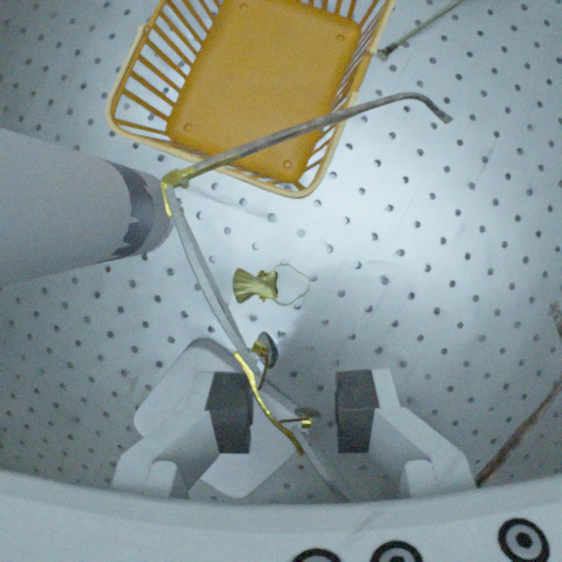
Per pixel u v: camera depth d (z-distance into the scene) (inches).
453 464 2.75
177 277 12.05
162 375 12.50
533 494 2.09
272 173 11.24
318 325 12.01
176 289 12.10
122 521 2.15
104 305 12.30
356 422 3.60
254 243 12.26
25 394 12.99
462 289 11.63
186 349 11.47
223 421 3.66
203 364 11.37
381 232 11.55
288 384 12.30
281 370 12.25
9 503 2.18
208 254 11.91
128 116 11.48
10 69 11.42
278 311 12.02
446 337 11.85
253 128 11.23
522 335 11.70
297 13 10.63
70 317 12.44
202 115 11.25
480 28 10.49
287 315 12.02
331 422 12.72
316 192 11.51
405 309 11.80
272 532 2.11
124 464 2.93
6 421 13.25
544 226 11.21
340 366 12.14
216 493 13.01
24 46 11.29
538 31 10.34
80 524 2.10
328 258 11.73
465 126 10.98
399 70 10.88
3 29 11.23
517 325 11.85
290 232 11.69
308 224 11.64
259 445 11.62
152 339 12.35
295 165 11.28
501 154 11.02
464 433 12.24
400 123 11.10
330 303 11.90
